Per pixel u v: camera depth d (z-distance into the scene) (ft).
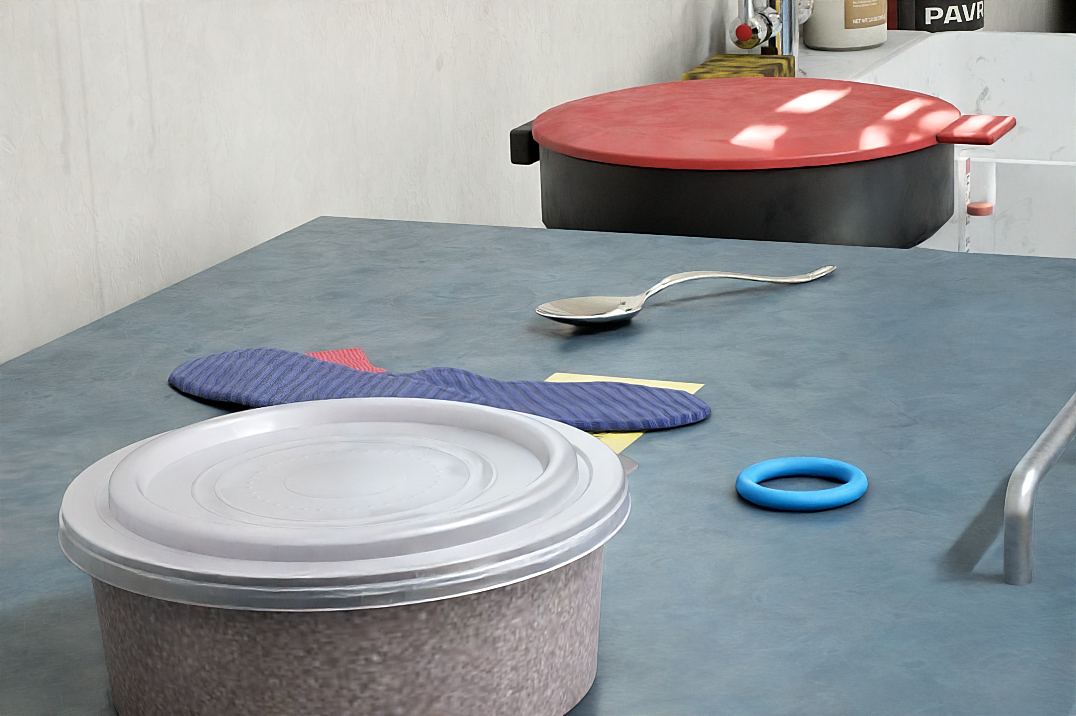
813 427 3.710
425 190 5.836
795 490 3.453
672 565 3.203
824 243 5.111
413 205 5.786
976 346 4.074
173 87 4.845
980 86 8.058
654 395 3.824
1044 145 8.019
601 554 2.823
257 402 3.838
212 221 5.006
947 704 2.776
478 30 6.029
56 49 4.493
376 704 2.638
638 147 5.137
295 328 4.322
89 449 3.735
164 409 3.909
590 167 5.201
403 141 5.720
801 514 3.363
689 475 3.528
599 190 5.197
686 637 2.980
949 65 8.063
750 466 3.477
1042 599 3.052
